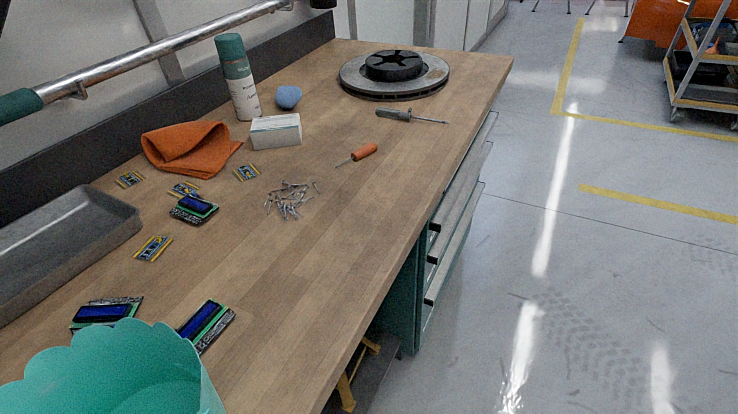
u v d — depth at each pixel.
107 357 0.406
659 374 1.307
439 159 0.794
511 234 1.852
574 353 1.380
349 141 0.870
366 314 0.521
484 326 1.482
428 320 1.321
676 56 2.933
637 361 1.345
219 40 0.844
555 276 1.646
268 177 0.778
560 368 1.341
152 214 0.707
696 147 2.328
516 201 2.039
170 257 0.620
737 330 1.413
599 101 2.857
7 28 0.639
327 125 0.934
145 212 0.713
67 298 0.567
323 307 0.529
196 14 0.945
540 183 2.144
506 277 1.656
